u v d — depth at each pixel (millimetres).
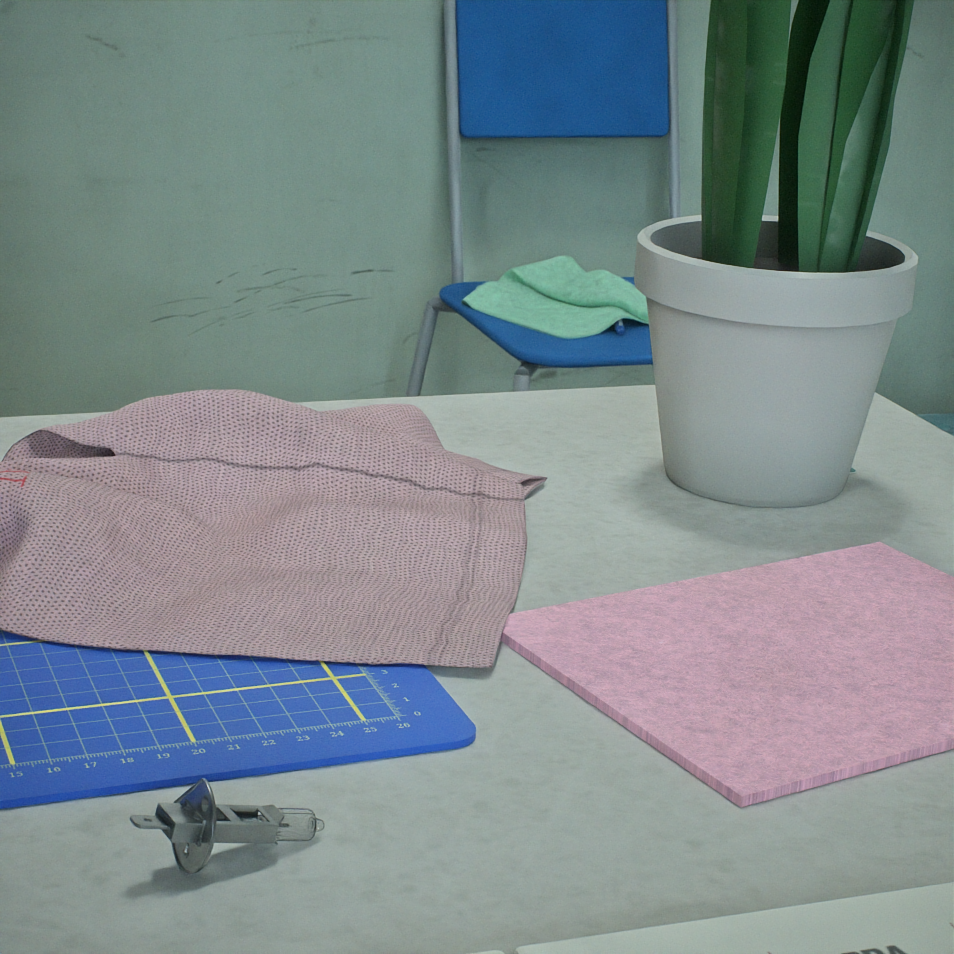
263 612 618
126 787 515
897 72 717
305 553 668
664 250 735
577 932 461
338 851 492
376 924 460
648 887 482
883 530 739
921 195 2746
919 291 2797
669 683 589
